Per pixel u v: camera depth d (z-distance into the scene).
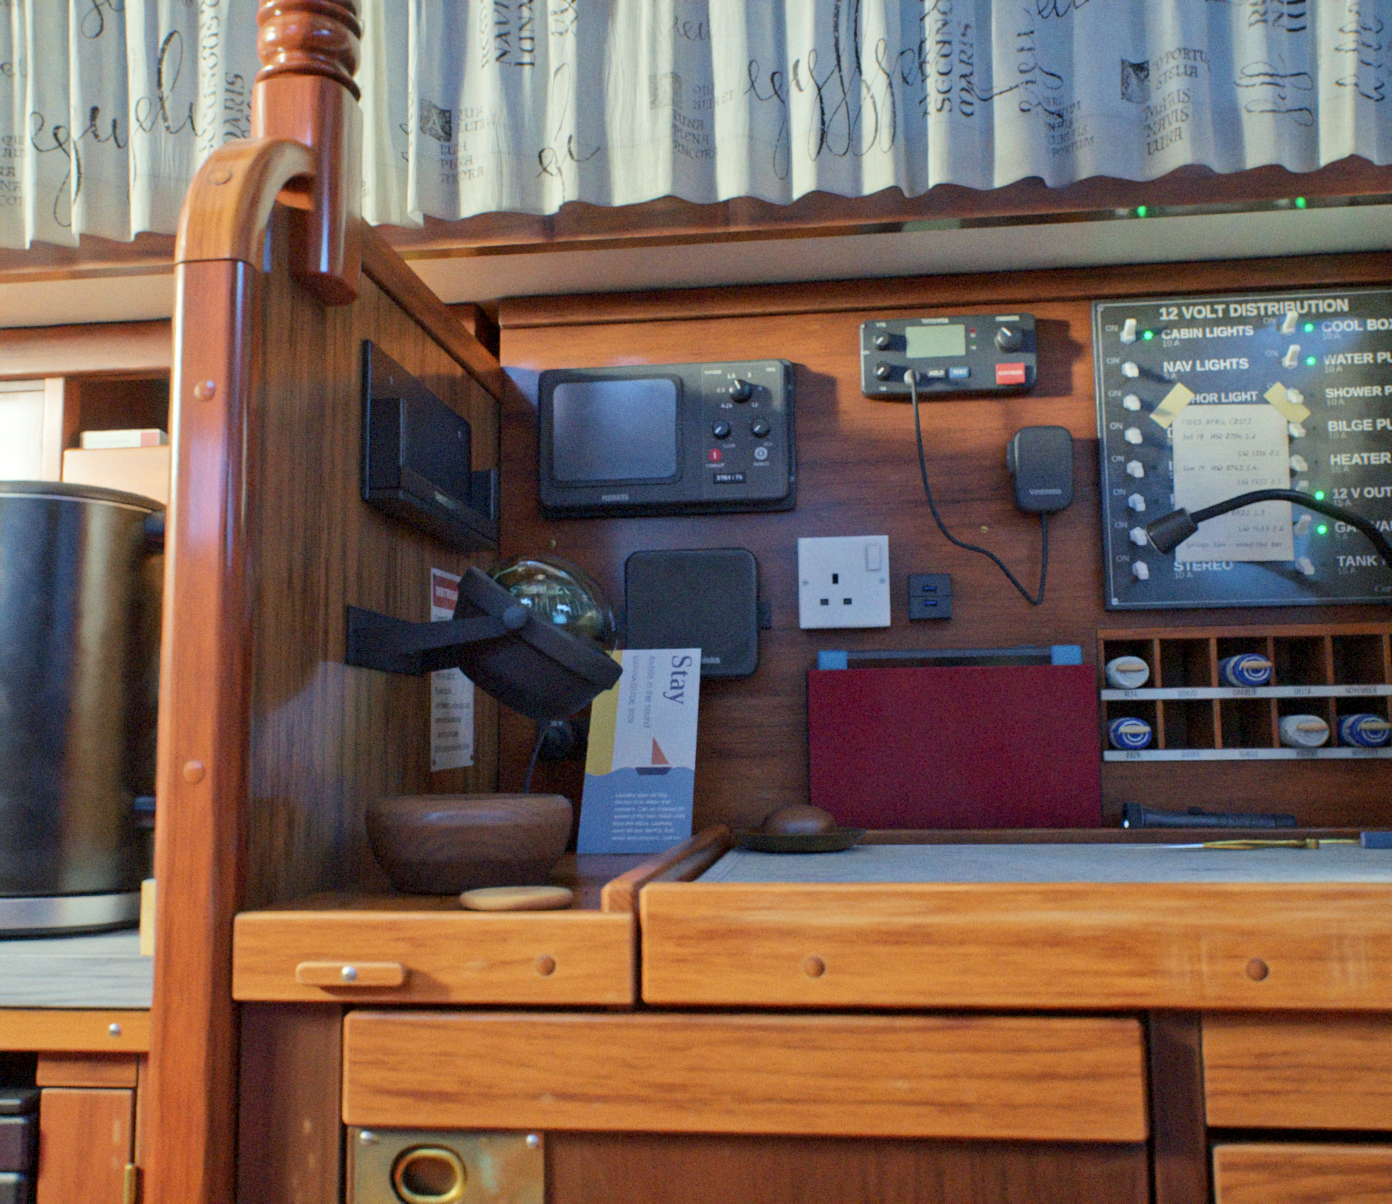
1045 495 1.254
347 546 0.937
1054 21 1.108
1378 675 1.247
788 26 1.128
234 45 1.173
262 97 0.864
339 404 0.929
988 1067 0.662
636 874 0.744
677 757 1.202
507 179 1.140
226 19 1.171
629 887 0.703
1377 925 0.645
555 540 1.339
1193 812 1.207
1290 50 1.088
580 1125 0.682
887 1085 0.666
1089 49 1.084
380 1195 0.696
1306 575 1.236
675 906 0.685
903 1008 0.694
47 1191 0.740
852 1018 0.675
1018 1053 0.661
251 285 0.757
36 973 0.742
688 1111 0.676
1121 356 1.278
